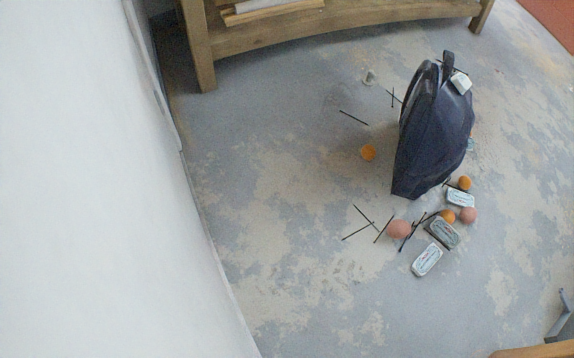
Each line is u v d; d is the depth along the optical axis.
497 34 1.561
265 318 0.801
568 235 0.942
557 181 1.063
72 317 0.096
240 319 0.794
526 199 1.010
